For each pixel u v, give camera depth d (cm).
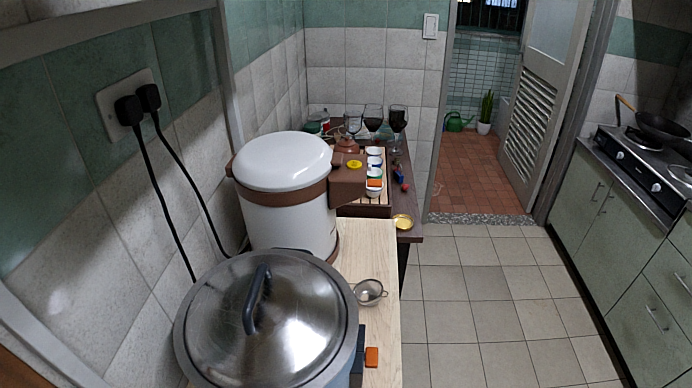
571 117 162.6
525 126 220.7
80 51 29.1
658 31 121.9
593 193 141.0
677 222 91.1
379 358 52.6
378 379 49.3
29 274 24.1
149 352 43.1
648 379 93.0
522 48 218.4
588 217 149.3
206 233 64.2
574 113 159.7
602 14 127.3
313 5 139.5
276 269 44.4
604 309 128.0
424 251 187.6
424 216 204.4
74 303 29.7
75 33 25.4
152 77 42.4
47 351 22.4
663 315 92.4
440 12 136.0
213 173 66.7
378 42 147.4
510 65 292.0
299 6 133.3
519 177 227.5
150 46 41.7
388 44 147.5
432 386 120.4
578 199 159.6
